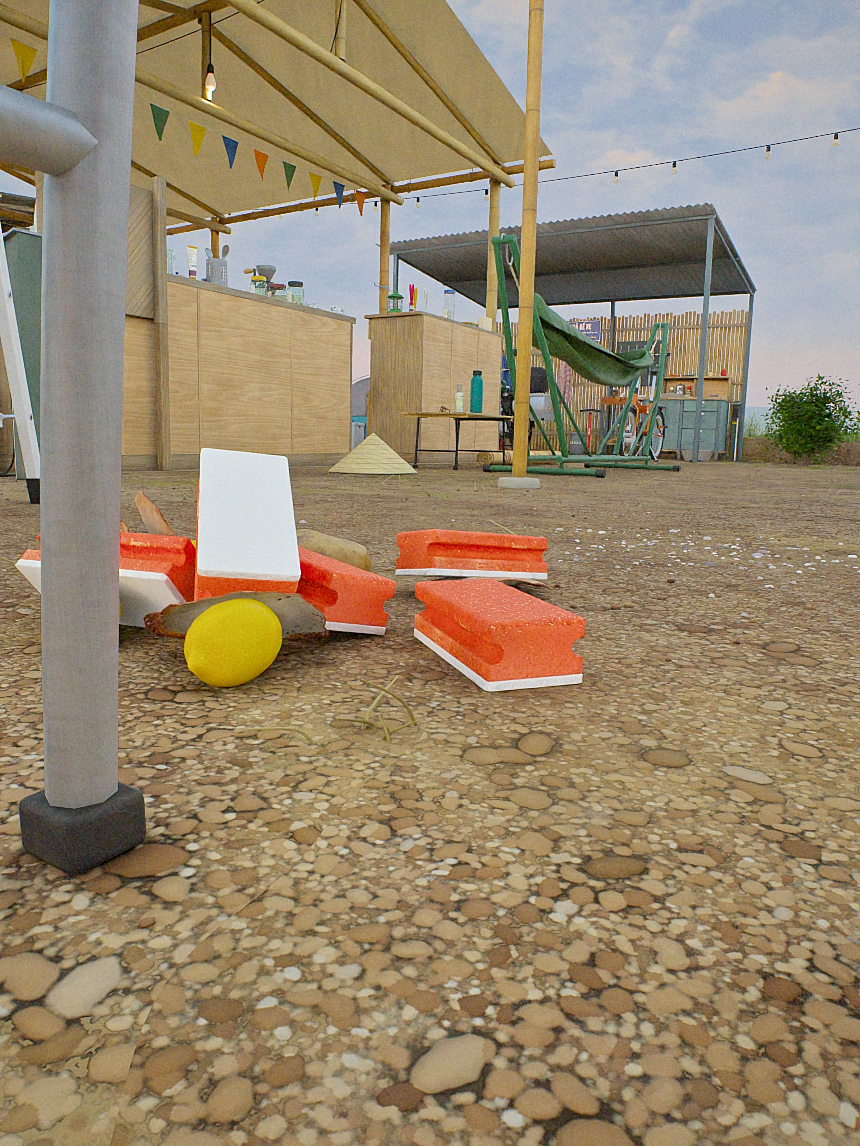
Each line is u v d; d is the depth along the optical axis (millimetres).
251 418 3846
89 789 275
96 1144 165
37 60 5338
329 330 4283
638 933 247
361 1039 200
